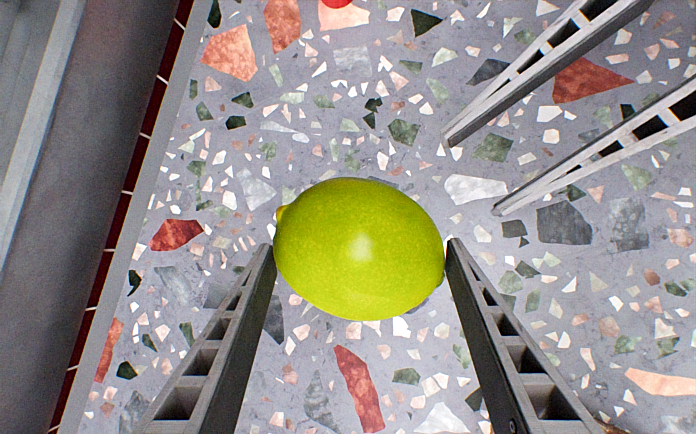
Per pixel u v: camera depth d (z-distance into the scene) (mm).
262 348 512
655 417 425
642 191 447
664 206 442
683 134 445
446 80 499
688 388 422
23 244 500
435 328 475
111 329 554
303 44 539
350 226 128
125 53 561
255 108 544
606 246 449
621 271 444
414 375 474
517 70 131
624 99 459
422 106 502
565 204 461
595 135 462
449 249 149
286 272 142
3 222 472
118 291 560
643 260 441
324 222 130
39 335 547
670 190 442
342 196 134
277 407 501
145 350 541
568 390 90
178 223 550
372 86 516
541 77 133
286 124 533
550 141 470
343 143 516
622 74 462
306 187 520
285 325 509
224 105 553
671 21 458
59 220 534
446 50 503
